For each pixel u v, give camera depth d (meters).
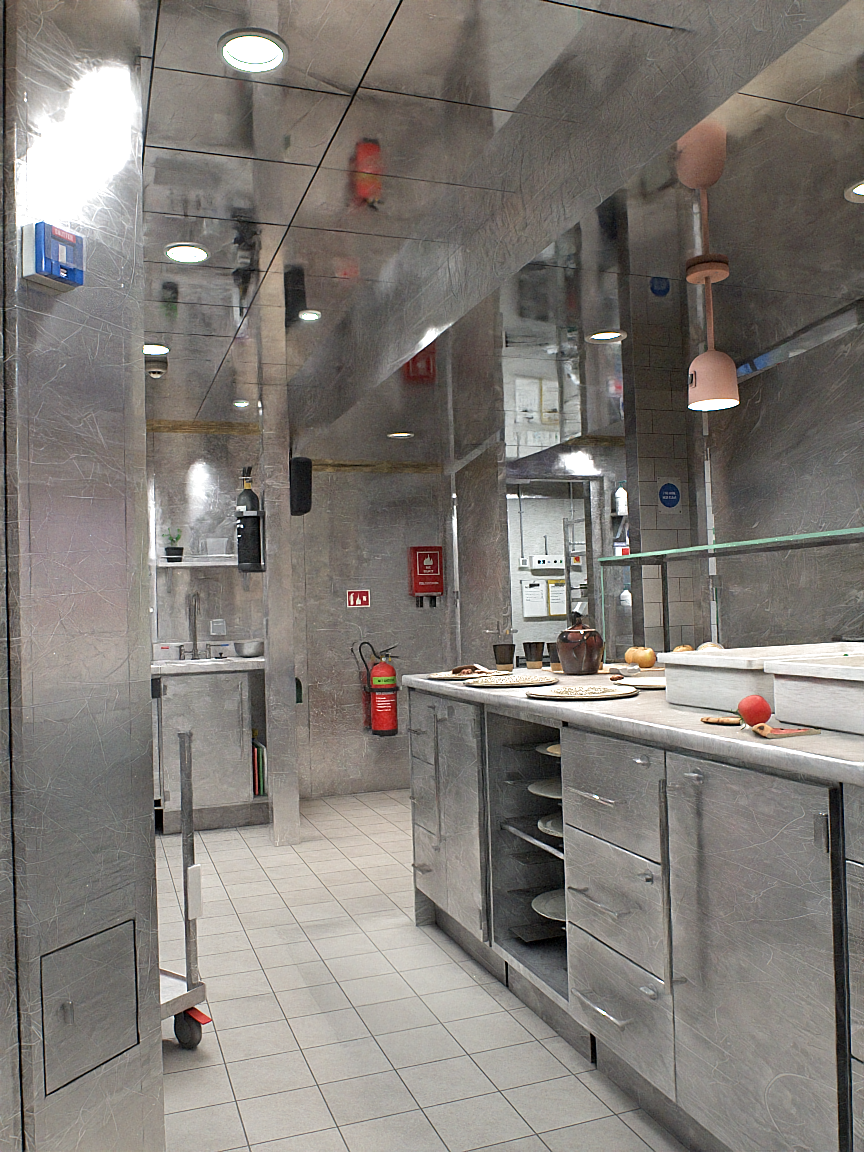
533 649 3.491
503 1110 2.109
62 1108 1.562
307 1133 2.038
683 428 4.072
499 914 2.771
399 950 3.138
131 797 1.740
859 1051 1.378
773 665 1.788
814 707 1.699
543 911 2.566
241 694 4.951
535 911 2.811
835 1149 1.429
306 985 2.864
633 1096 2.125
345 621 5.871
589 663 3.123
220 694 4.960
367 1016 2.631
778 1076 1.554
